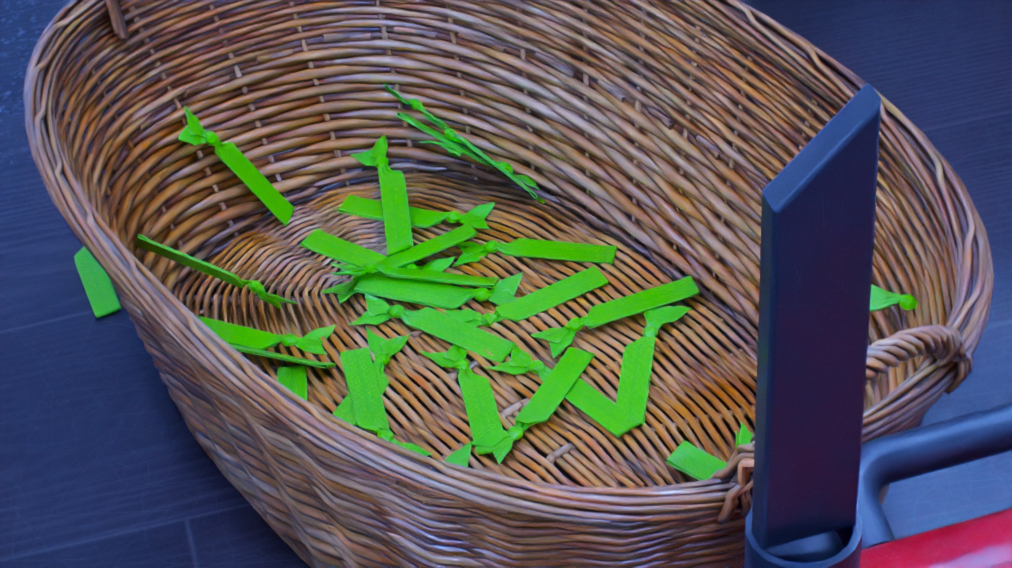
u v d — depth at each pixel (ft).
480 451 3.378
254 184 3.896
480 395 3.502
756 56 3.421
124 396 3.616
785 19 4.487
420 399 3.546
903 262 3.136
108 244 3.036
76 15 3.584
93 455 3.497
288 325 3.706
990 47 4.351
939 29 4.420
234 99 3.879
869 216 1.846
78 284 3.887
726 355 3.555
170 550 3.303
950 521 3.241
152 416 3.569
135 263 3.010
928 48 4.360
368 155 4.012
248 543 3.306
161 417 3.565
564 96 3.813
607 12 3.689
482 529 2.650
